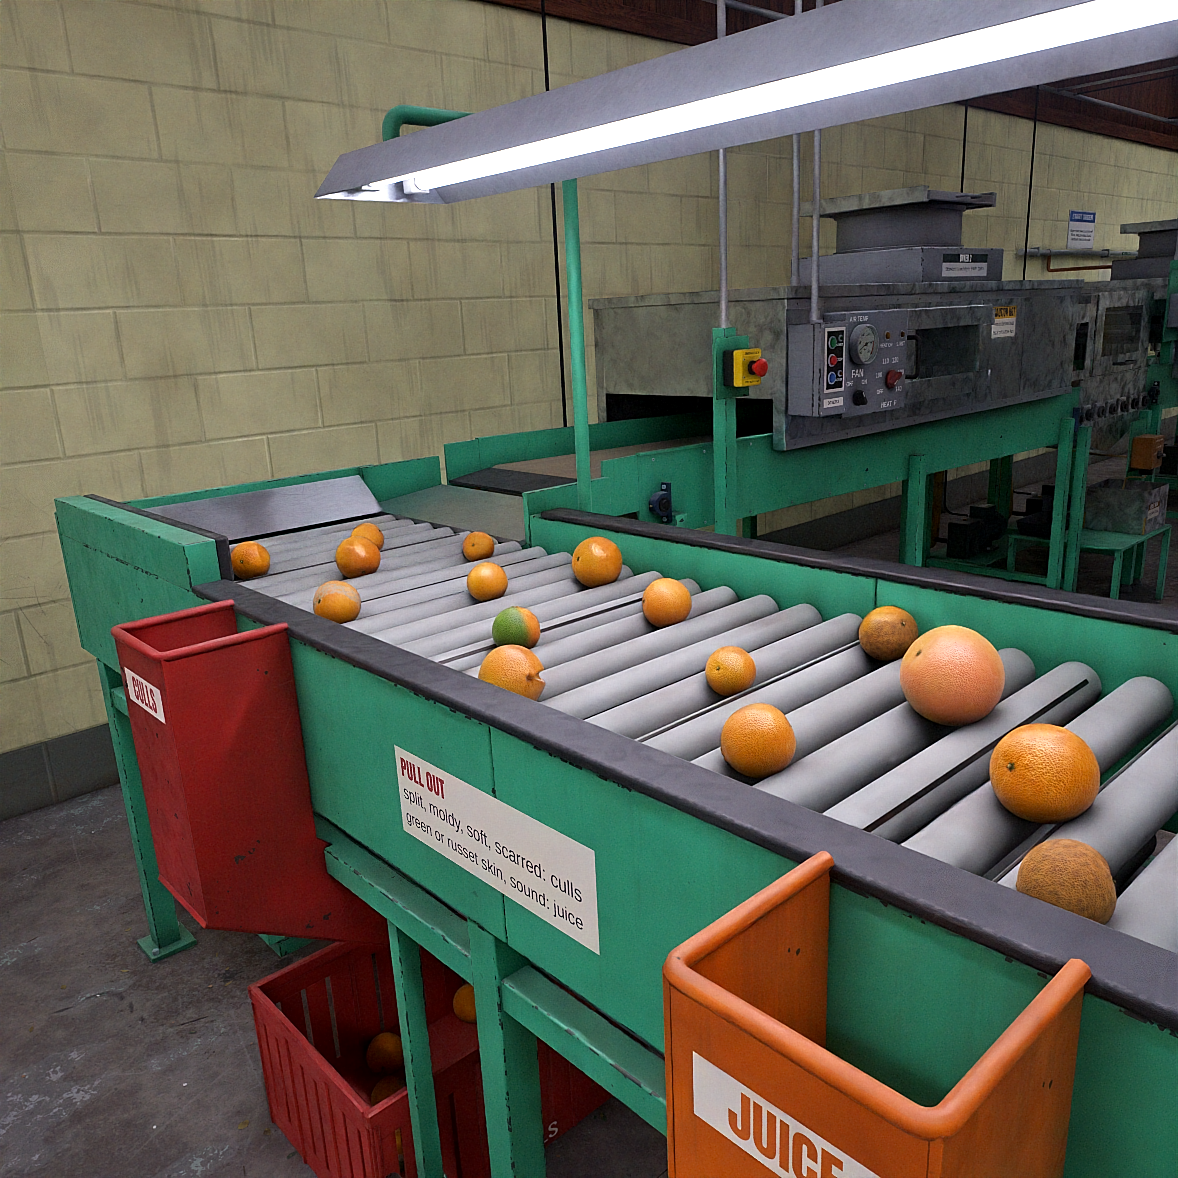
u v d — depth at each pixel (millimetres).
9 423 2679
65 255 2700
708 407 3297
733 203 4495
